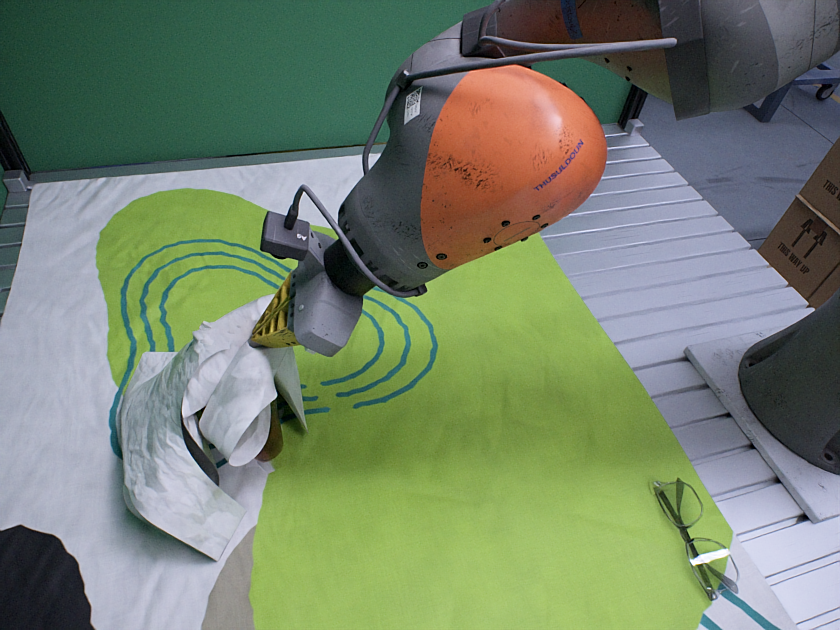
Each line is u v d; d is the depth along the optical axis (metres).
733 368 0.851
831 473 0.744
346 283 0.481
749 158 2.853
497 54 0.401
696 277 1.011
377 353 0.828
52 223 0.951
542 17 0.396
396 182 0.405
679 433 0.782
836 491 0.726
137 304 0.849
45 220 0.954
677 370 0.858
